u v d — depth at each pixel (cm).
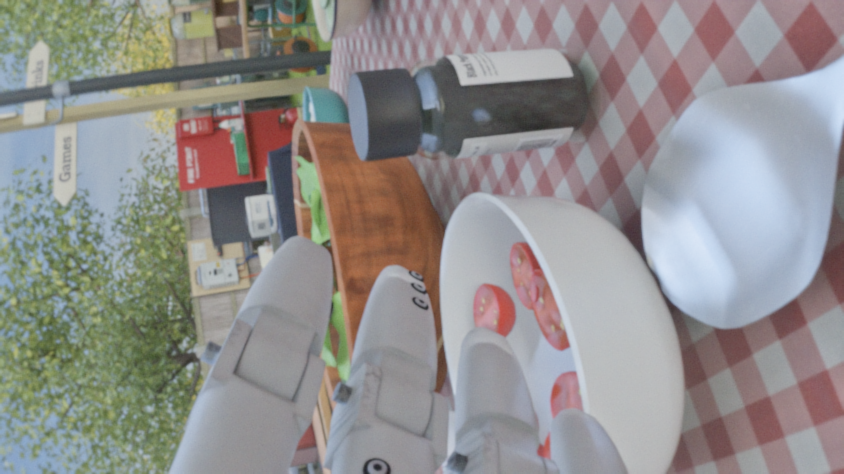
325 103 78.9
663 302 22.4
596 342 20.2
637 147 26.2
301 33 700.3
